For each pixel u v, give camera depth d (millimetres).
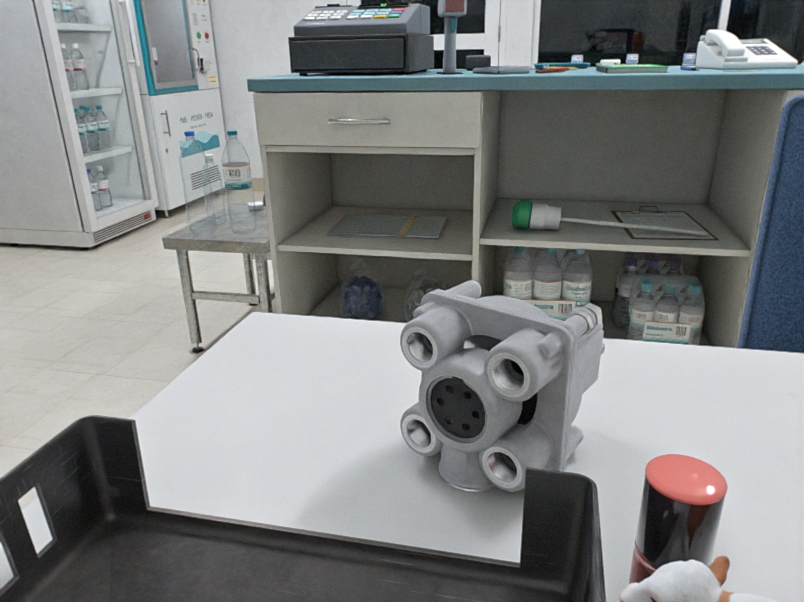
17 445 1690
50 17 2914
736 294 1722
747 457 386
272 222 1893
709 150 2042
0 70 3046
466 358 344
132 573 303
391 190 2332
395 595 288
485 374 331
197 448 405
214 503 356
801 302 966
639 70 1573
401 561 305
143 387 1972
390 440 410
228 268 3046
